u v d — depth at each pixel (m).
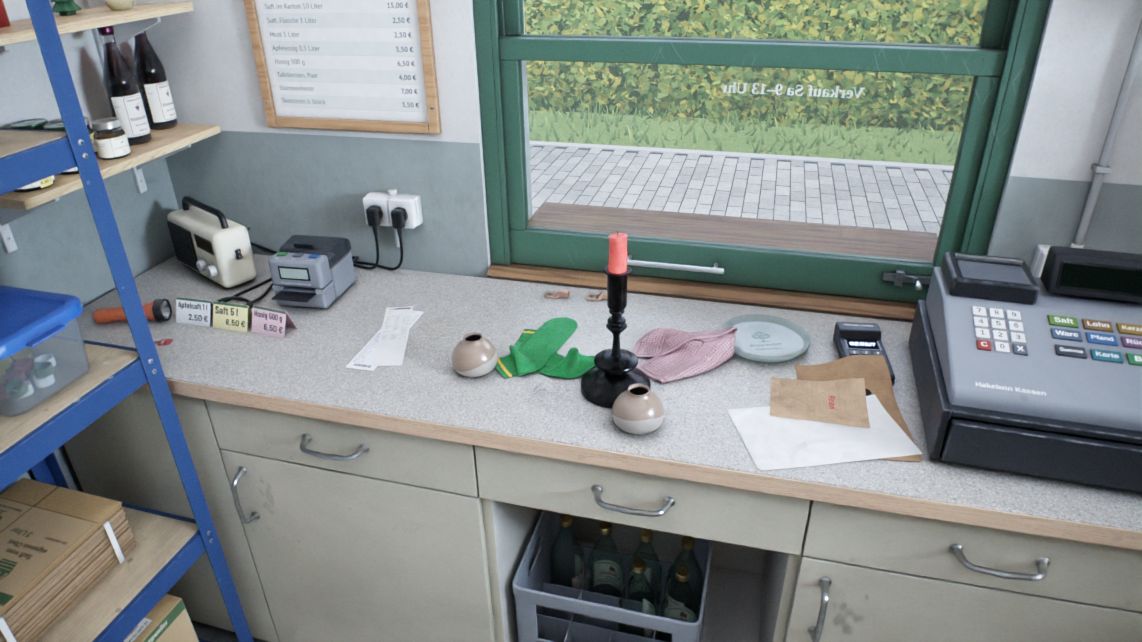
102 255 1.800
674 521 1.299
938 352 1.258
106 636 1.348
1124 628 1.148
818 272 1.637
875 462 1.184
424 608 1.613
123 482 1.712
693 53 1.497
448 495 1.425
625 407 1.242
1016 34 1.315
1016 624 1.202
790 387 1.376
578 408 1.336
